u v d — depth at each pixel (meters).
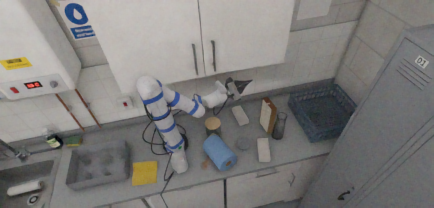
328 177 1.503
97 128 1.768
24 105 1.500
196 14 1.014
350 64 1.735
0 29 0.940
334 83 1.960
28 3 0.951
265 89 1.872
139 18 0.974
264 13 1.078
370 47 1.531
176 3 0.963
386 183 1.046
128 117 1.773
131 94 1.621
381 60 1.470
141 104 1.707
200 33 1.083
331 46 1.692
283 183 1.883
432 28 0.821
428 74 0.779
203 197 1.745
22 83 1.122
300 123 1.711
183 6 0.977
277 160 1.542
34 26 0.967
